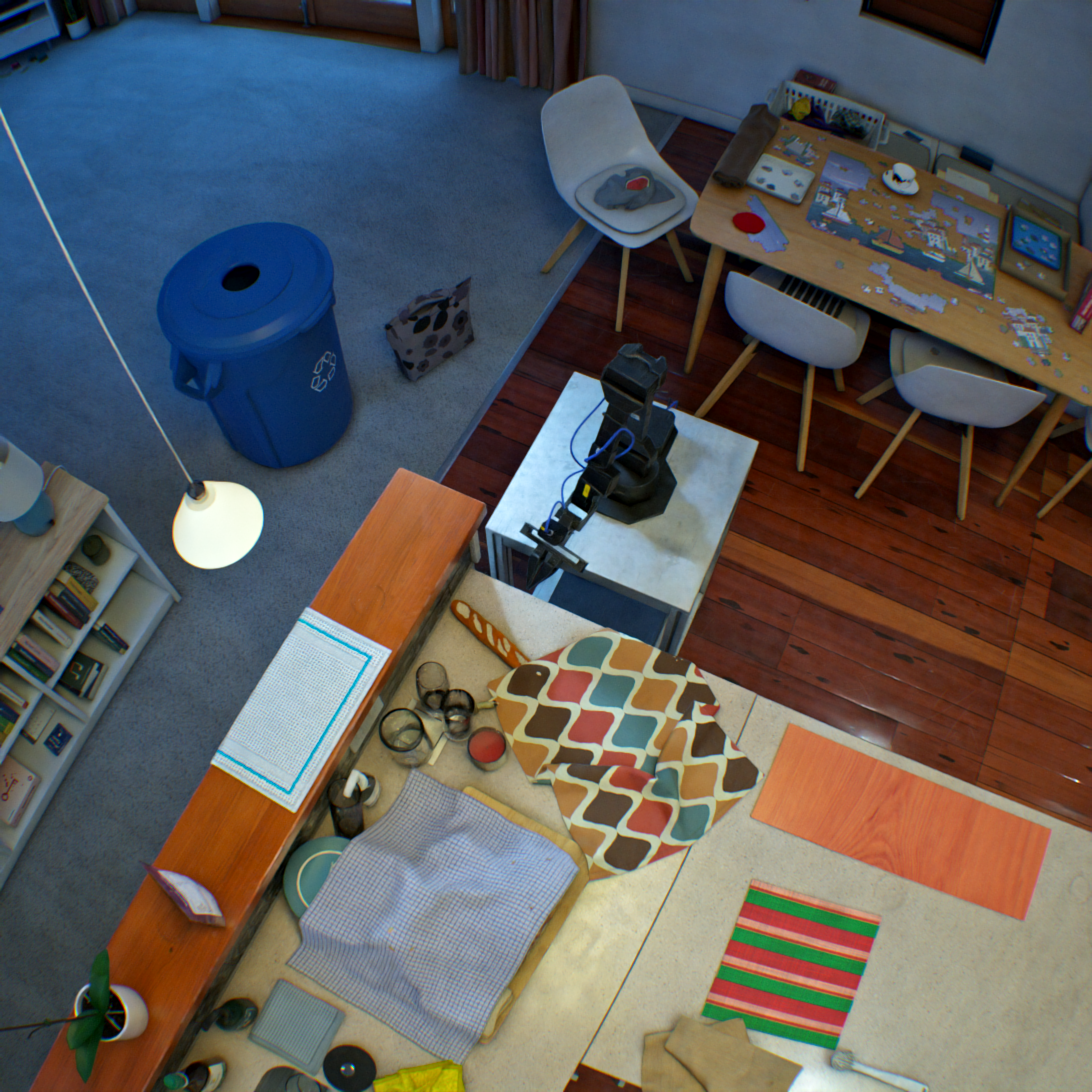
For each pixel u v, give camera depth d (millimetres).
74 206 4024
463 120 4178
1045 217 3208
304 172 4015
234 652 2832
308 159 4066
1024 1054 1366
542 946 1546
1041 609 2829
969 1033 1411
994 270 2632
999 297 2570
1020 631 2793
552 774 1721
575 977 1535
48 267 3799
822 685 2736
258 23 4860
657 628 2582
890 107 3544
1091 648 2743
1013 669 2726
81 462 3220
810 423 3230
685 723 1766
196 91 4486
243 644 2846
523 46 4055
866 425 3223
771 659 2786
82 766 2630
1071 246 2721
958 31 3086
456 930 1508
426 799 1716
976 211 2783
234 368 2610
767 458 3156
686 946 1558
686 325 3467
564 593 2643
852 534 2999
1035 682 2697
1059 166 3268
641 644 1866
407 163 4012
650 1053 1448
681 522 1990
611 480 1758
